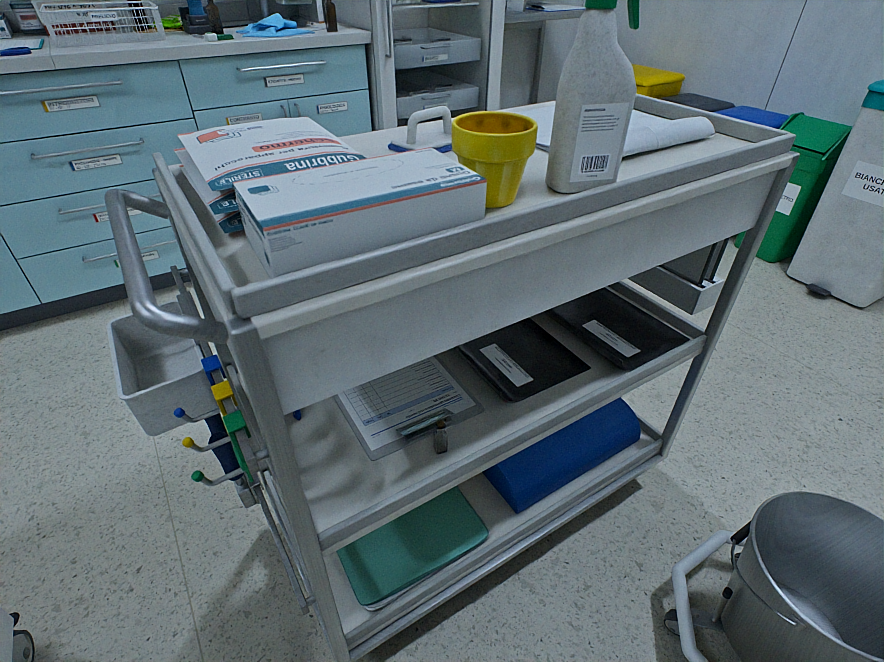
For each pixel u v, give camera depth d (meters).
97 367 1.745
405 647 1.054
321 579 0.713
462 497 1.126
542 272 0.635
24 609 1.112
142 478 1.384
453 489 1.141
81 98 1.619
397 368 0.584
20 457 1.439
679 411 1.171
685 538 1.251
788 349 1.840
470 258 0.538
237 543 1.235
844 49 2.129
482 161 0.583
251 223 0.495
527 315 0.666
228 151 0.617
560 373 0.985
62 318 1.972
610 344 1.057
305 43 1.861
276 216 0.461
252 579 1.165
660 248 0.757
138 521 1.281
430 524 1.071
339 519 0.737
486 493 1.154
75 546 1.228
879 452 1.467
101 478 1.384
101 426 1.532
